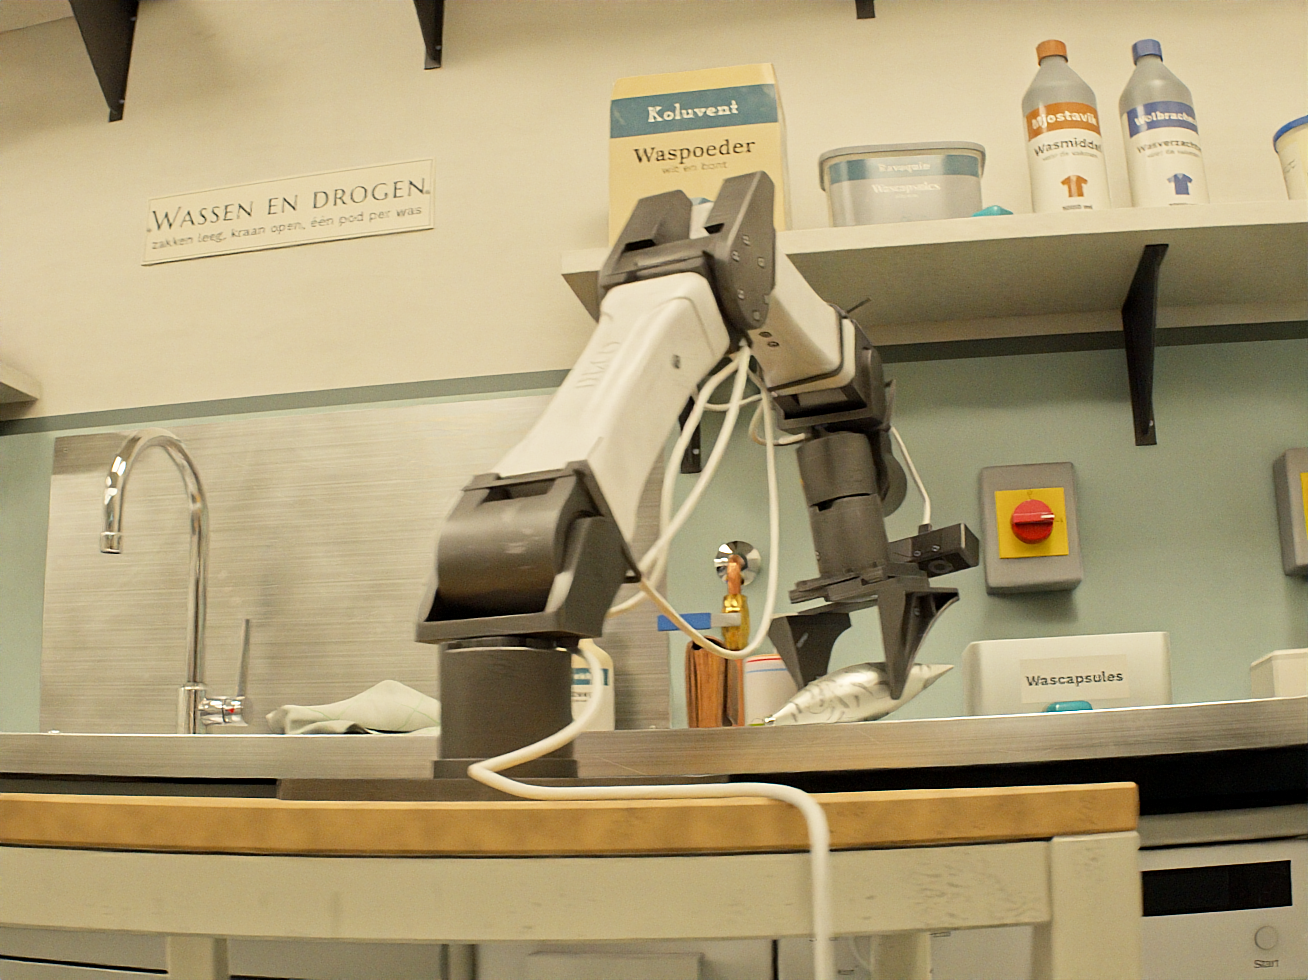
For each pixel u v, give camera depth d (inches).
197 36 73.04
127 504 67.59
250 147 70.69
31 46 75.50
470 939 16.74
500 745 23.78
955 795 17.07
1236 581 56.92
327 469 65.81
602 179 66.33
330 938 16.74
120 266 70.76
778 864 16.94
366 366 66.65
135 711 65.20
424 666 62.88
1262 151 60.49
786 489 61.50
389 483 65.05
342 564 64.66
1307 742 31.87
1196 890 34.70
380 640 63.53
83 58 74.43
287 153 70.14
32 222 72.64
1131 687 43.71
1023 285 57.17
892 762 33.74
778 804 17.04
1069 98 56.07
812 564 60.60
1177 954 34.48
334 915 16.79
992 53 63.96
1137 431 58.88
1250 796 47.78
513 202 66.98
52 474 68.85
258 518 65.99
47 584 67.60
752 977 36.50
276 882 16.87
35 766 38.13
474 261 66.71
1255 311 59.09
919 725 33.80
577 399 28.75
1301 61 60.98
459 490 64.30
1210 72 61.73
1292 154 54.46
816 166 64.41
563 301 65.38
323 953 37.00
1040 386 60.28
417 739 36.13
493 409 64.81
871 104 64.55
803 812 17.02
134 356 69.41
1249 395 58.40
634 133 59.12
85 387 69.64
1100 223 51.56
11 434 69.98
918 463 60.62
